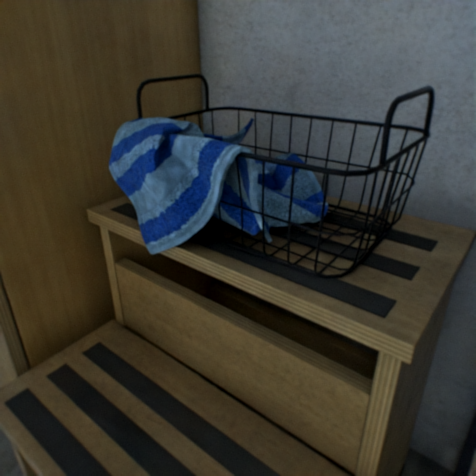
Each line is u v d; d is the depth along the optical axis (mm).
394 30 455
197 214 377
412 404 465
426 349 424
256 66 587
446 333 544
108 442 418
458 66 428
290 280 356
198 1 612
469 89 429
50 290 542
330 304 324
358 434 361
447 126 455
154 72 582
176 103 631
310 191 484
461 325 527
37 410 454
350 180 555
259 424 435
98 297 611
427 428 619
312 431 401
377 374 320
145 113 589
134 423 437
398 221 467
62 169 509
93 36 495
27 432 430
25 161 470
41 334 549
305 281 353
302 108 563
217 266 386
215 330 447
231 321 426
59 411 454
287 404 411
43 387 486
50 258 529
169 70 603
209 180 366
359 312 314
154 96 594
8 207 469
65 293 562
